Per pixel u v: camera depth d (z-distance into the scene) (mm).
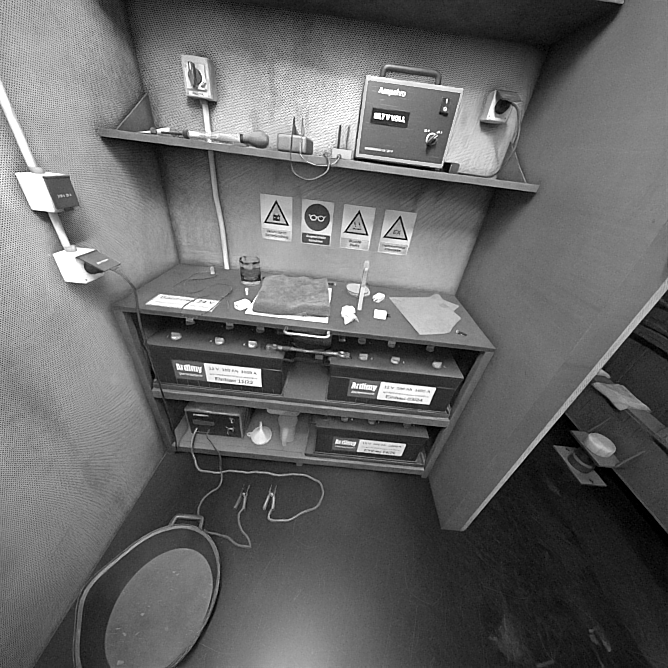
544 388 699
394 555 1054
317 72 870
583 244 634
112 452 951
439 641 874
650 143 517
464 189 1033
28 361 649
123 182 867
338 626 878
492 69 851
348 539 1082
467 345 896
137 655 783
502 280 924
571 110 713
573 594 1013
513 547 1122
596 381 1508
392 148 760
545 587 1022
